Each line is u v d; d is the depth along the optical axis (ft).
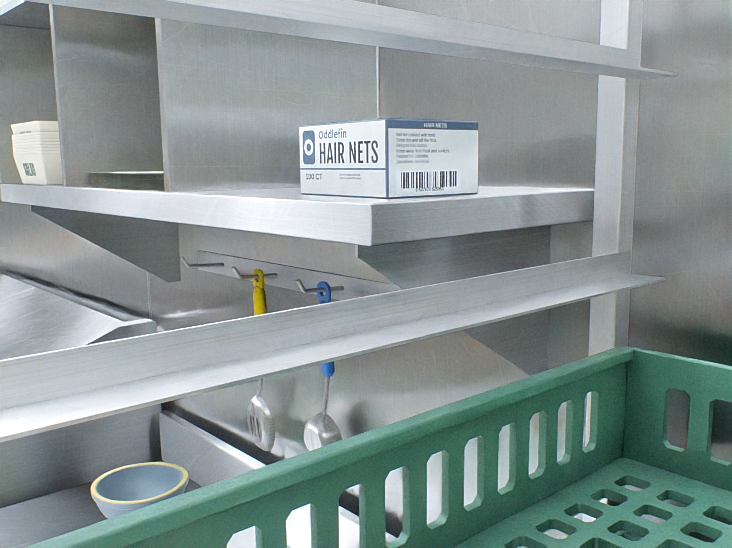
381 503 1.408
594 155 2.209
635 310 2.163
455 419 1.500
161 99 2.316
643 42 2.053
